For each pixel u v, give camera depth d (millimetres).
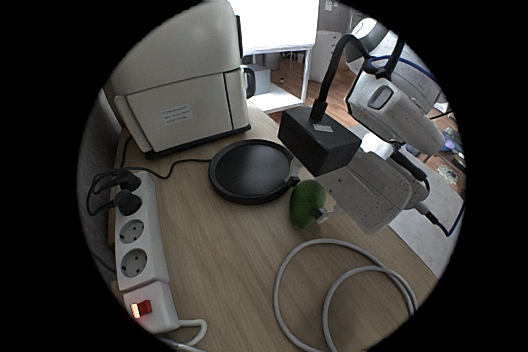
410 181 165
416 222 436
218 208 303
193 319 191
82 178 259
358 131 738
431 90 136
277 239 265
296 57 4431
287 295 213
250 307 204
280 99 2073
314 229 277
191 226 279
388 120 125
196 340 169
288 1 1173
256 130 473
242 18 1151
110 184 260
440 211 456
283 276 229
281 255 249
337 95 2779
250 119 515
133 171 367
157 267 203
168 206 305
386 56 142
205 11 236
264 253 251
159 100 302
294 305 205
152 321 158
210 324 189
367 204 185
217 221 286
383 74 139
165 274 216
